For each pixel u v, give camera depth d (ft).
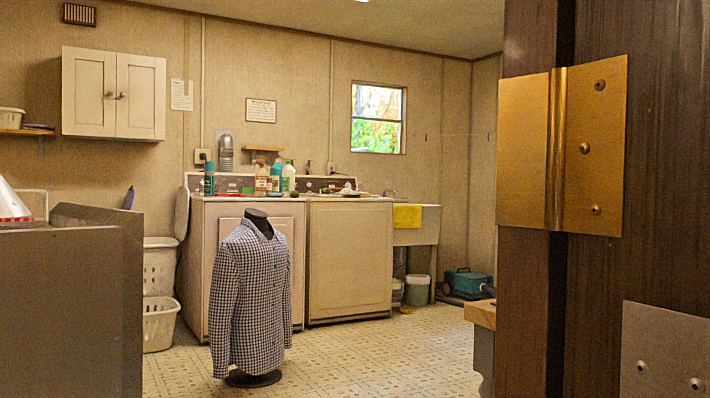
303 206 11.113
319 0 11.556
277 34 13.597
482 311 3.610
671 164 0.747
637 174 0.792
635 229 0.795
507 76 1.016
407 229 13.569
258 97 13.410
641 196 0.787
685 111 0.730
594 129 0.854
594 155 0.854
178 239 12.571
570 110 0.896
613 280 0.827
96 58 10.701
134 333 4.462
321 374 8.853
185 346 10.201
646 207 0.780
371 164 15.125
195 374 8.744
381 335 11.190
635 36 0.796
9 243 3.789
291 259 10.939
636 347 0.788
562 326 0.997
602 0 0.846
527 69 0.983
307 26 13.505
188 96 12.545
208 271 10.183
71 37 11.326
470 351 10.228
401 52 15.489
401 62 15.502
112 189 11.828
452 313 13.219
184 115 12.516
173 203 12.485
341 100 14.576
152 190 12.244
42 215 11.183
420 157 15.964
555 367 0.983
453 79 16.477
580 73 0.879
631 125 0.801
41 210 11.171
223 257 7.886
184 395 7.885
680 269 0.735
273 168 11.945
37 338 3.939
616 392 0.822
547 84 0.946
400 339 10.928
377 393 8.098
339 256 11.827
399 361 9.574
